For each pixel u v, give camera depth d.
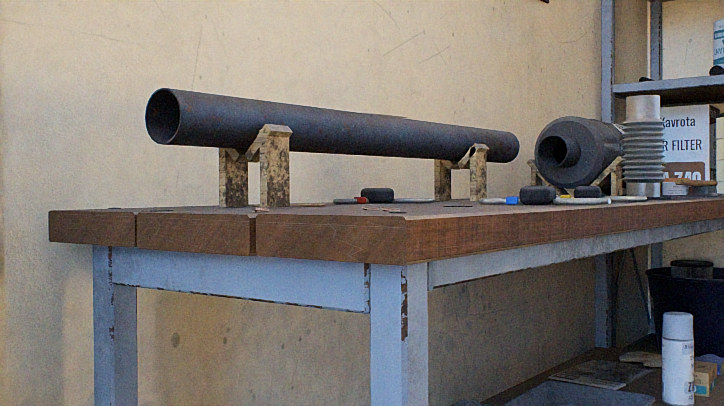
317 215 0.651
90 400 0.972
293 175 1.279
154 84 1.050
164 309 1.065
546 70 2.115
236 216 0.709
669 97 2.566
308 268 0.707
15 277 0.892
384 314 0.655
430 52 1.627
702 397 1.727
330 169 1.358
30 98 0.906
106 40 0.989
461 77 1.734
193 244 0.746
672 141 2.547
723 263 2.714
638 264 2.781
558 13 2.182
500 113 1.891
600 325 2.281
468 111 1.761
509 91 1.931
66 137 0.944
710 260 2.740
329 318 1.356
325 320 1.347
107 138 0.991
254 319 1.206
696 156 2.506
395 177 1.522
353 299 0.675
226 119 0.867
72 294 0.951
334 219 0.639
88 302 0.969
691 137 2.513
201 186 1.118
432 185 1.635
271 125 0.911
